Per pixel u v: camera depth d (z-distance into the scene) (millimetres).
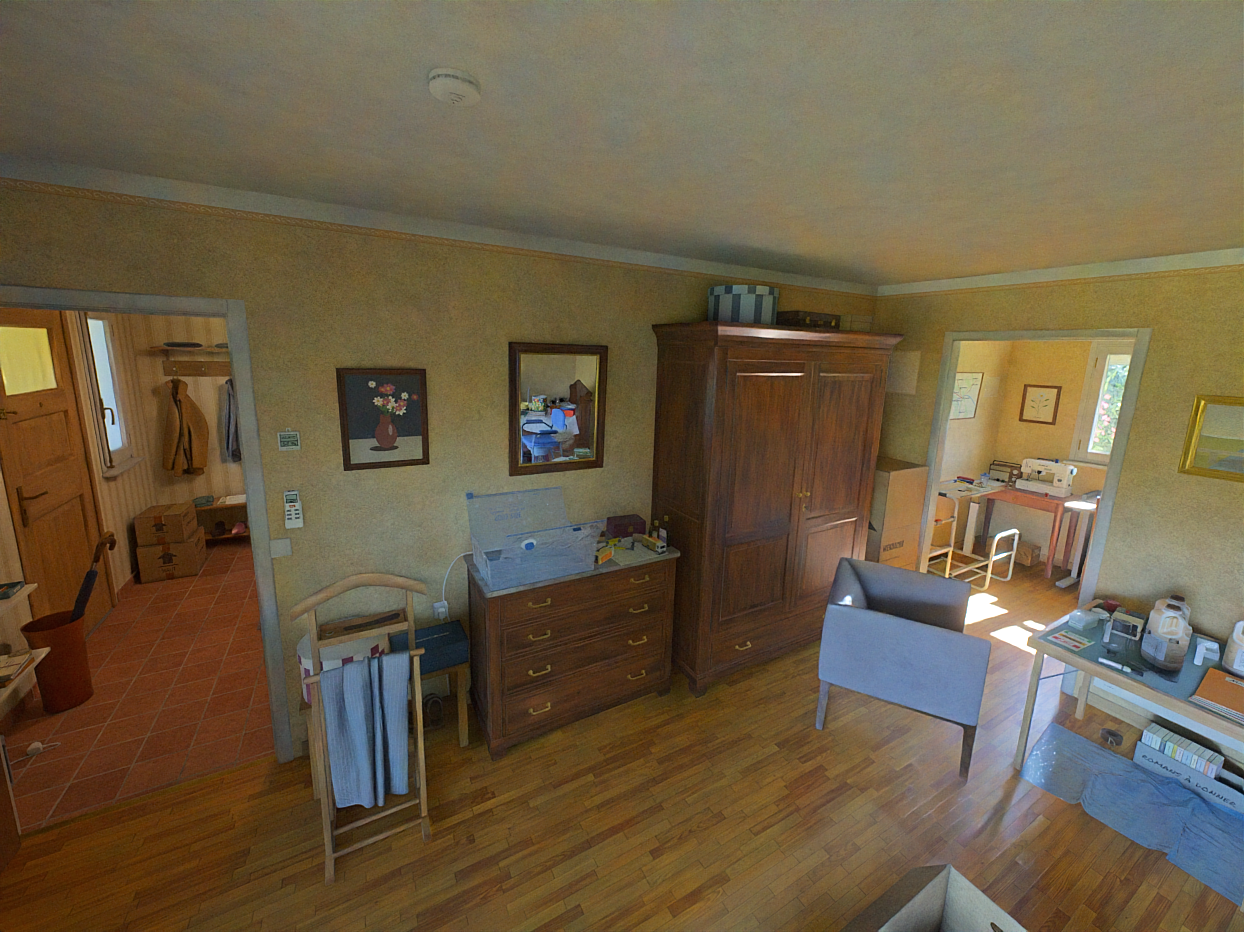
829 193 1709
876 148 1333
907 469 3408
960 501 5089
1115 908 1811
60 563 3018
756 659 2997
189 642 3198
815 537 3101
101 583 3447
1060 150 1314
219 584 3959
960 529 5192
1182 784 2338
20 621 2613
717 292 2705
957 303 3367
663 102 1123
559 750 2428
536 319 2550
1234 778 2280
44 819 2015
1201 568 2478
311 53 980
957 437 4839
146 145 1485
